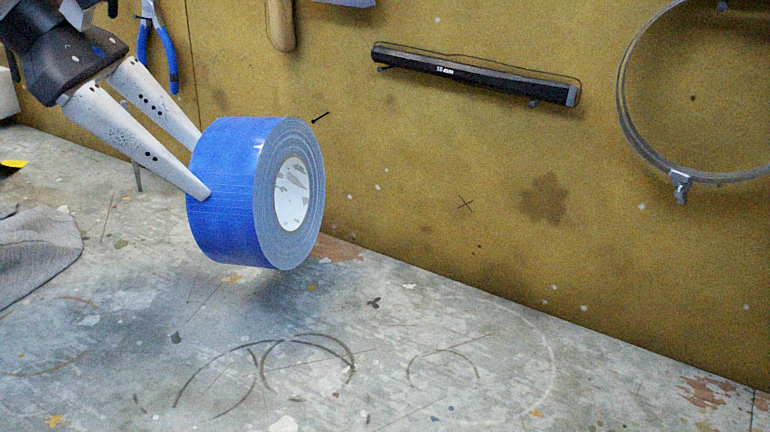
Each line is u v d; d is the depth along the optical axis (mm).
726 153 522
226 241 580
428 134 655
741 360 599
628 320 640
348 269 734
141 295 682
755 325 577
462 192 668
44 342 619
